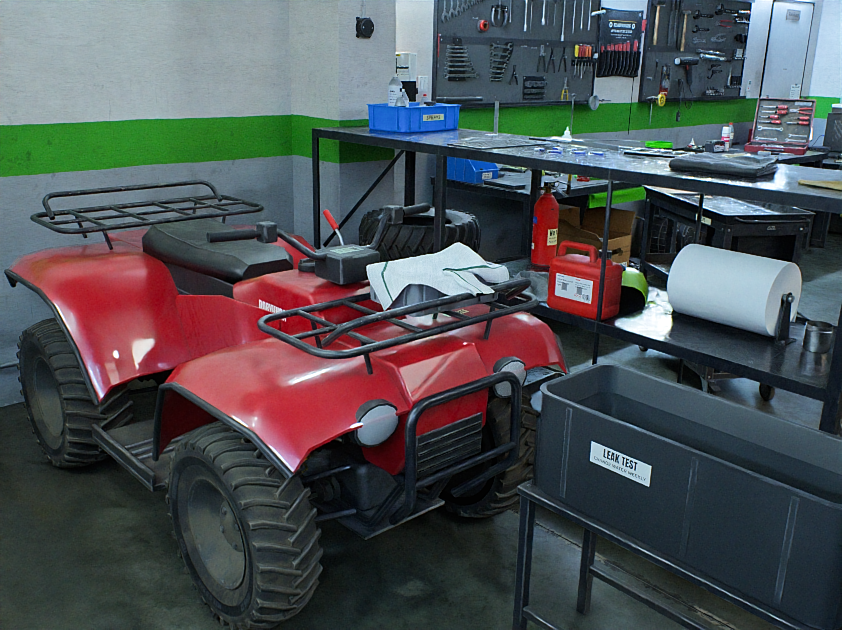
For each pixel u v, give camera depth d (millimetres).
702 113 7151
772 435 1901
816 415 3858
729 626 2404
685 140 7071
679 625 2404
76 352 2813
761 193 2365
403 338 2082
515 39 5373
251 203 3653
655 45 6419
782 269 2682
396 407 2129
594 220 5605
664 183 2589
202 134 4098
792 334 2840
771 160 2735
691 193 4481
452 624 2387
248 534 2094
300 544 2140
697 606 2489
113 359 2862
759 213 3947
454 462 2325
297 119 4378
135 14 3742
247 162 4303
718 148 6851
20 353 3236
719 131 7413
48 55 3539
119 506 2963
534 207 3643
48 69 3553
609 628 2385
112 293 2934
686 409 2058
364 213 4366
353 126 4055
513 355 2454
